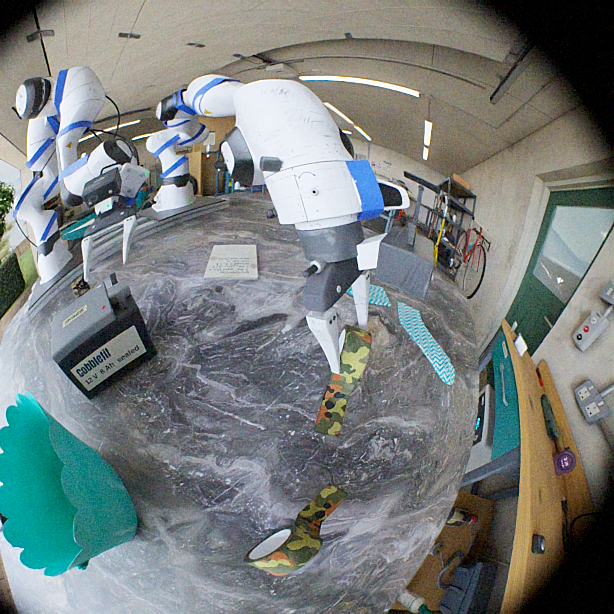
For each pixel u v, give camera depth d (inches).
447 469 5.04
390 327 13.70
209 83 5.07
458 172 67.15
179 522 4.43
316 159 4.51
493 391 13.22
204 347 11.66
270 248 20.59
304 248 7.32
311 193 5.09
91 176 7.32
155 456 6.85
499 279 28.83
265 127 4.19
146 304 13.87
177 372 10.33
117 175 7.05
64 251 15.27
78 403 7.41
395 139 97.22
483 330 38.97
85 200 6.57
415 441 7.41
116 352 8.49
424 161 115.08
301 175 4.94
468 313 16.68
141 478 5.74
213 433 8.25
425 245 4.83
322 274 6.83
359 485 6.24
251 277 16.33
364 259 6.45
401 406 9.20
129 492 4.84
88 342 6.86
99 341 7.40
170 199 25.56
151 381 9.71
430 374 10.62
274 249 20.48
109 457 5.91
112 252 20.07
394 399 9.58
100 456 5.37
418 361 11.47
